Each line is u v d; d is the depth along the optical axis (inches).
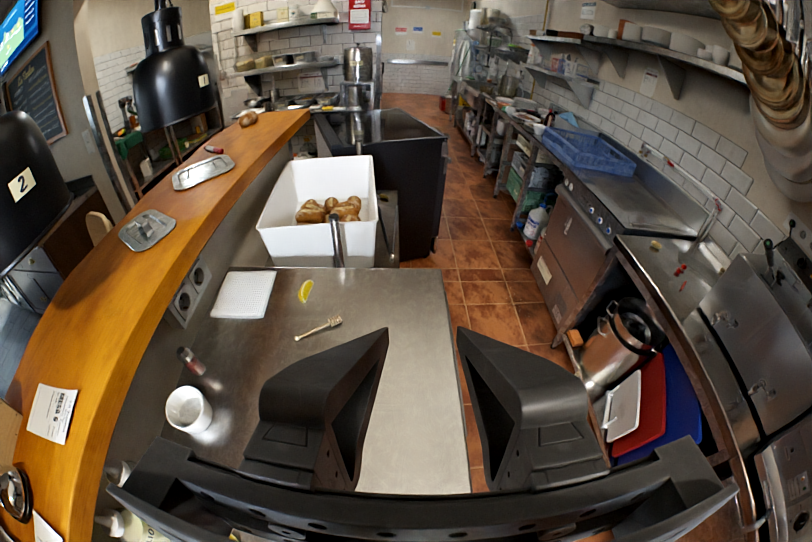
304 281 28.04
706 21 27.14
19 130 3.94
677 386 30.57
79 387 7.88
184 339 20.42
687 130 43.82
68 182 42.89
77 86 28.78
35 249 30.06
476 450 46.33
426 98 262.18
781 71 7.83
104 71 71.61
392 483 15.37
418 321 25.32
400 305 26.54
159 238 16.50
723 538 9.66
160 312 13.81
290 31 78.90
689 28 32.78
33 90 22.18
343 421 3.84
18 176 4.40
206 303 24.40
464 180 124.26
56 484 3.81
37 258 31.80
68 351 9.01
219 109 158.63
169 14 12.56
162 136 132.07
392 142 56.73
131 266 14.57
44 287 38.95
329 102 88.25
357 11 74.84
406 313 25.90
